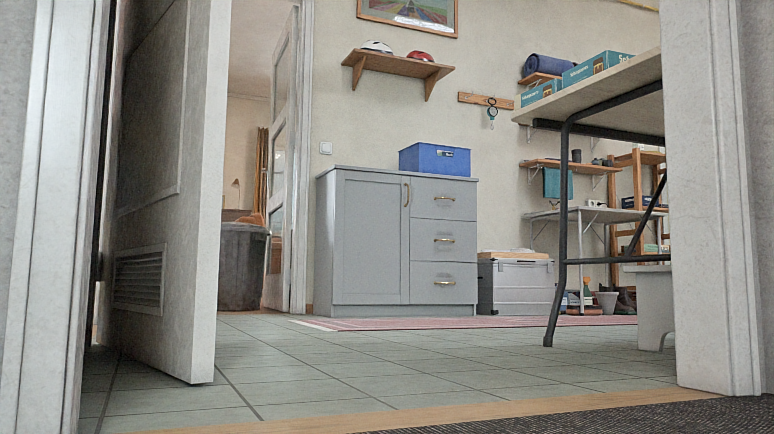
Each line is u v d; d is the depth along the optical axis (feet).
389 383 3.500
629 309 12.511
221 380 3.536
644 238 15.296
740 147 3.396
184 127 3.766
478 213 13.301
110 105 8.261
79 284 1.994
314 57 12.097
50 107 1.986
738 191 3.370
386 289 10.773
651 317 5.471
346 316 10.486
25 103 1.992
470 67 13.657
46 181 1.957
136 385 3.331
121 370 3.885
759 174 3.453
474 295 11.489
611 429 2.434
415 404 2.895
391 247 10.908
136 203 4.589
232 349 5.184
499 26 14.134
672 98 3.675
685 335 3.485
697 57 3.523
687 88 3.576
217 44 3.546
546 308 12.036
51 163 1.969
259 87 25.085
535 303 11.931
